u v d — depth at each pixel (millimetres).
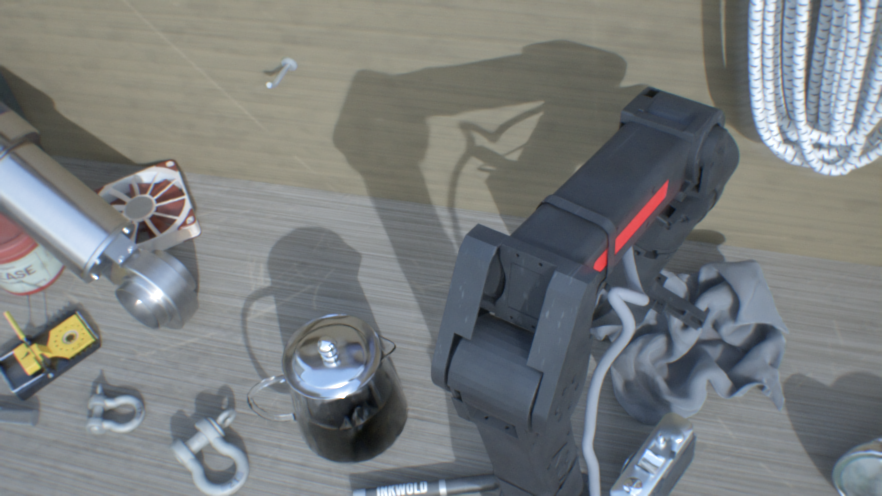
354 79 1162
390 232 1279
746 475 1032
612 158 765
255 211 1327
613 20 1000
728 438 1059
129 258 1176
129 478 1116
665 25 987
